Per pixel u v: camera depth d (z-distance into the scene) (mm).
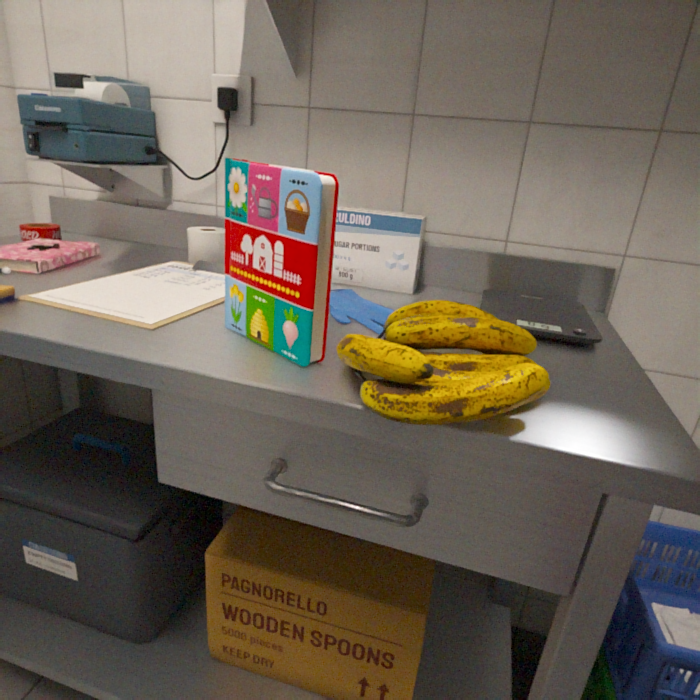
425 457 494
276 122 945
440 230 925
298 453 538
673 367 887
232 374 505
